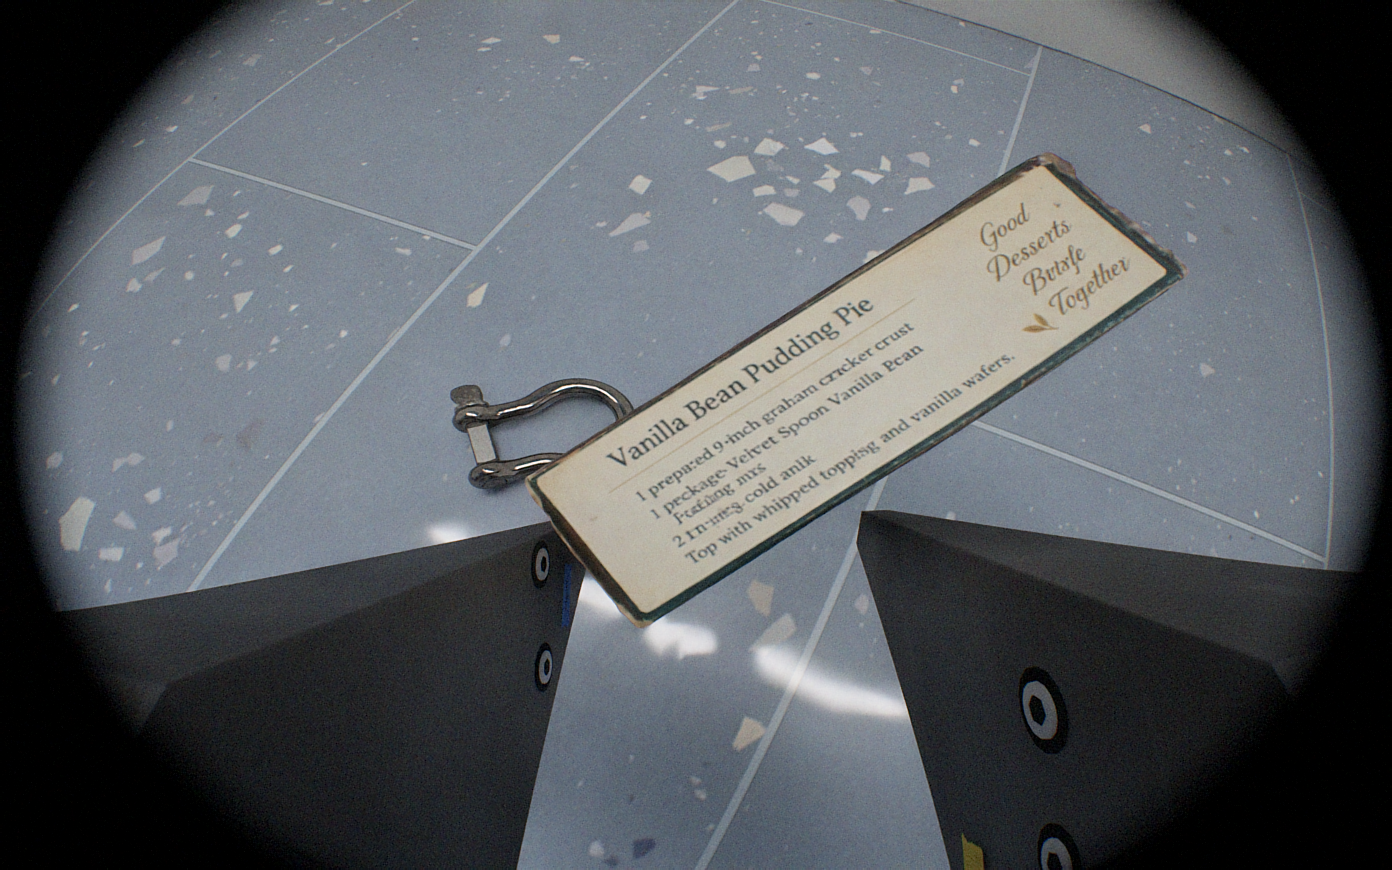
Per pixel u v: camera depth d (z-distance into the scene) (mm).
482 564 67
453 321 290
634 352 287
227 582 229
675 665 225
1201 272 332
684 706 219
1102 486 266
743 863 194
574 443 264
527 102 369
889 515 101
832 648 230
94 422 257
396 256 307
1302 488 270
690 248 317
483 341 286
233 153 343
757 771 209
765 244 321
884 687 224
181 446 254
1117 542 254
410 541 242
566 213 325
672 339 291
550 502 91
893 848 197
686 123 364
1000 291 89
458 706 57
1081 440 276
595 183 336
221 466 251
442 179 334
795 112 374
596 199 331
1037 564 52
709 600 237
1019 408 283
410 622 50
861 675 226
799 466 87
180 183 331
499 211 324
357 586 52
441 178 335
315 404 267
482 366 280
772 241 322
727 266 313
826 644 231
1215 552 253
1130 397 289
